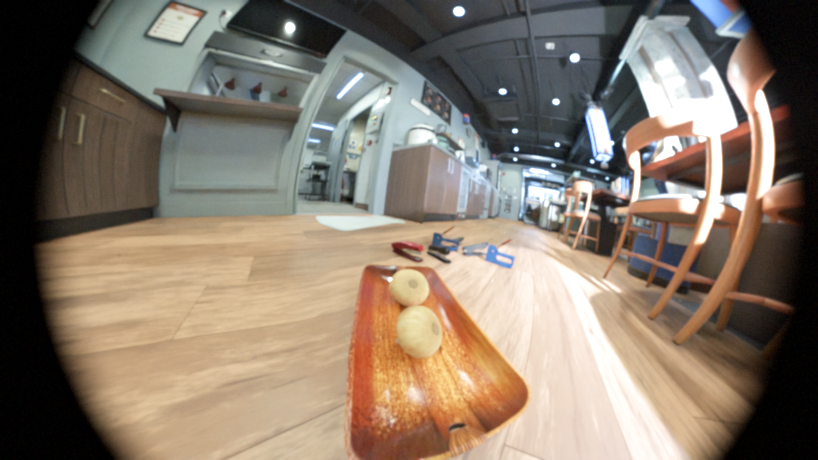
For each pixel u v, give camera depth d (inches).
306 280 12.22
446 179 73.14
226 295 3.60
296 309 7.74
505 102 85.00
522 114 92.97
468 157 120.51
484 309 12.31
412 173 66.65
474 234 54.13
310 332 6.30
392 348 6.96
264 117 22.39
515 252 33.83
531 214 169.09
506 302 13.15
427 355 5.87
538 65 39.15
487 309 12.26
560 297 11.65
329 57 29.48
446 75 89.96
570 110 61.70
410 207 67.66
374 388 3.45
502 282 18.03
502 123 151.80
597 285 10.86
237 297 4.43
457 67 71.20
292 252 17.09
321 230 32.06
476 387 3.76
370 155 87.15
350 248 24.76
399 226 52.11
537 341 6.41
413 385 4.26
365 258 21.89
